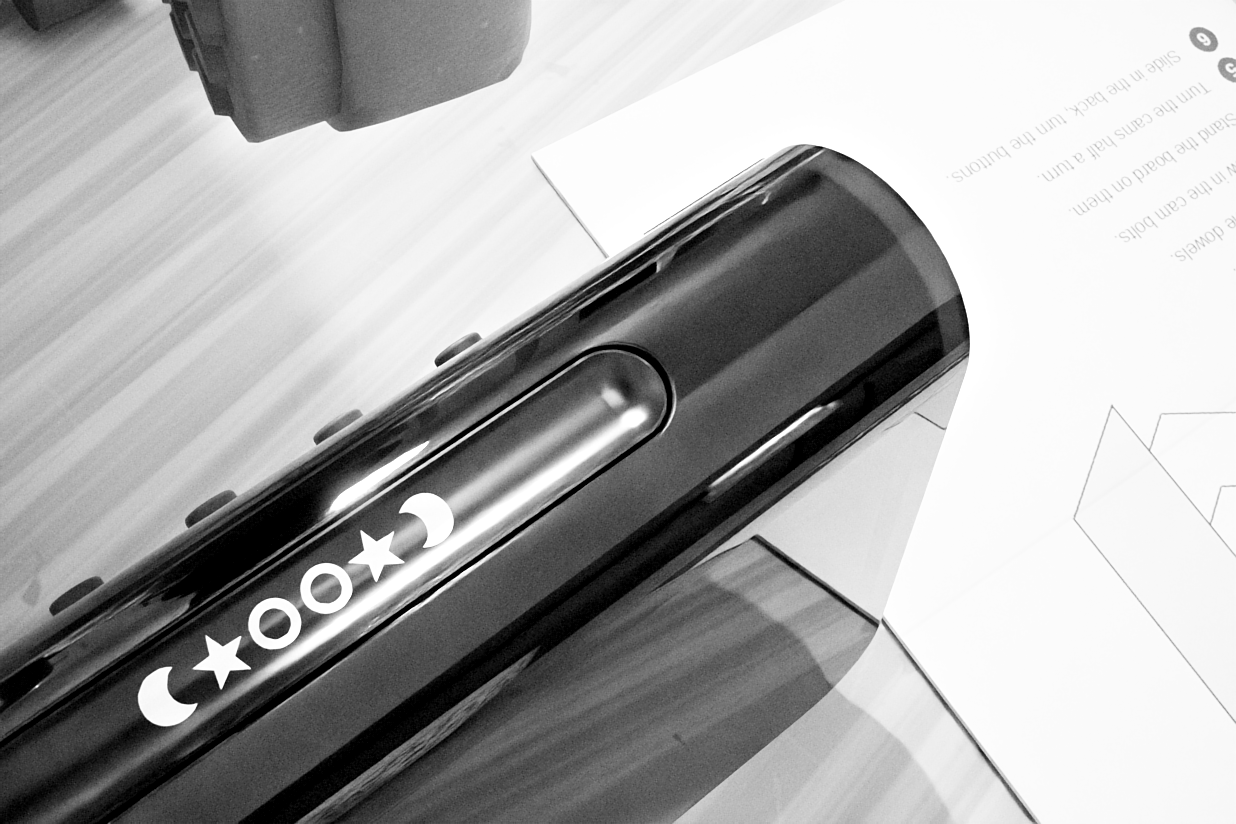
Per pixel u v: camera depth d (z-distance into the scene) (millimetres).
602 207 259
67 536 223
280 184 254
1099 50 290
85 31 261
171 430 233
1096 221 272
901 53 282
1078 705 232
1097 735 231
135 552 224
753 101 272
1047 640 236
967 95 280
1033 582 240
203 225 248
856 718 229
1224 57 294
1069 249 269
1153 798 228
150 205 249
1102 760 229
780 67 277
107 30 262
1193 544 247
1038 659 235
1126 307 265
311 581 136
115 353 237
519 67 271
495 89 268
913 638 233
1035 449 250
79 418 231
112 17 263
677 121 268
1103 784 227
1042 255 267
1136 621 240
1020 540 243
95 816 123
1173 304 267
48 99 254
